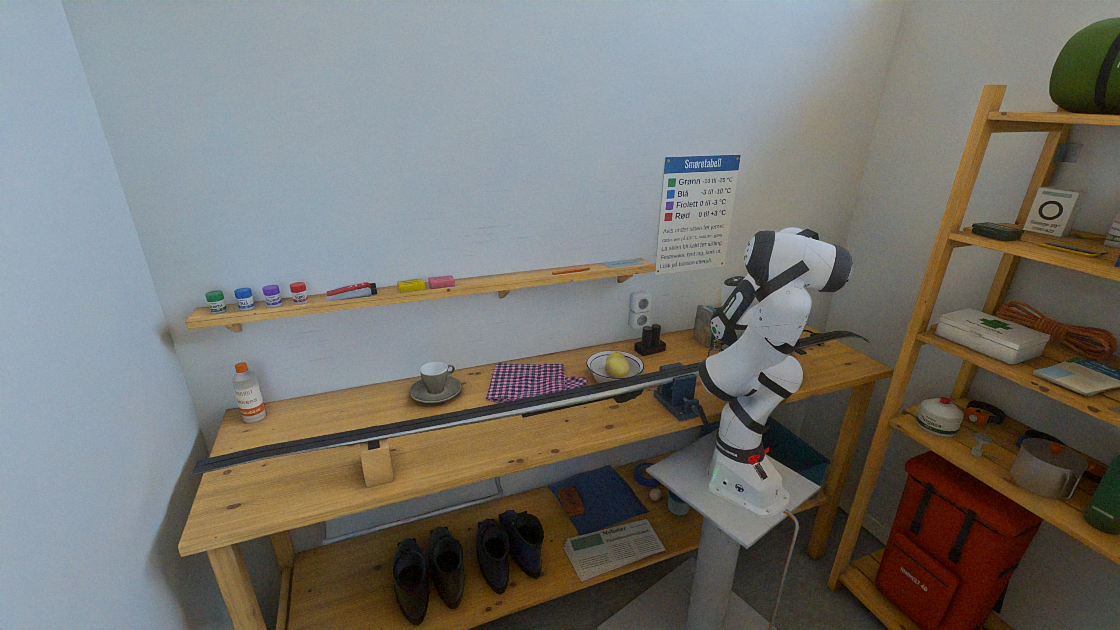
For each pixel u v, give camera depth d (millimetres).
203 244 1259
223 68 1145
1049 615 1613
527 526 1723
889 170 1896
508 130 1430
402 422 1194
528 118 1438
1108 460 1428
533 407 1275
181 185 1197
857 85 1826
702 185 1736
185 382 1360
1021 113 1186
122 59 1077
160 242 1224
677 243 1788
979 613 1569
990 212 1612
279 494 1132
